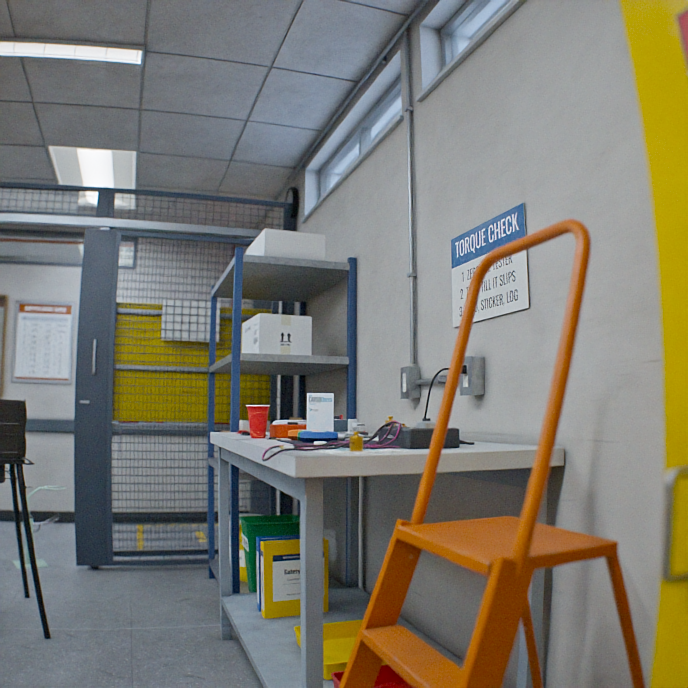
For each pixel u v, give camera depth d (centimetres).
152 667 206.7
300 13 231.8
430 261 217.7
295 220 403.4
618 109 127.0
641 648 114.0
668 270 59.4
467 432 189.7
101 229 355.3
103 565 339.8
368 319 273.8
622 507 124.6
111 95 292.4
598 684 124.6
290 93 301.4
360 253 286.3
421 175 226.2
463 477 190.6
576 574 136.9
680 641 54.1
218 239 380.1
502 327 173.3
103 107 304.8
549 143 152.3
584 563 134.6
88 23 226.9
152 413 365.9
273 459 138.9
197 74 278.4
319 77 285.5
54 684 181.3
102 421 347.5
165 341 372.2
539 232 99.8
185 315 371.5
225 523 246.0
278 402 434.4
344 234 309.4
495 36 175.9
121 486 496.9
